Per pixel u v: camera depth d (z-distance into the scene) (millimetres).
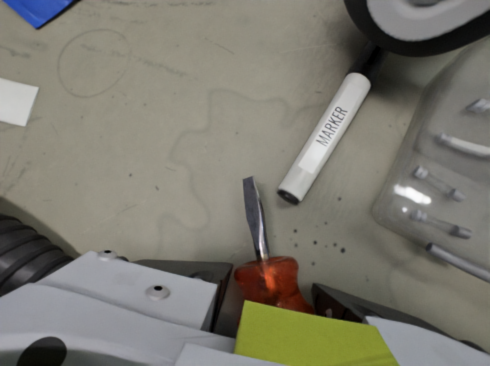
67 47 189
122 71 181
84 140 172
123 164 166
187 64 177
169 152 165
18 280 129
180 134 167
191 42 180
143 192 161
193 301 64
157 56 180
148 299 61
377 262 143
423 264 140
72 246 158
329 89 165
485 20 110
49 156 172
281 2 182
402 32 101
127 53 183
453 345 67
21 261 131
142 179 163
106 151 169
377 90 162
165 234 155
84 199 164
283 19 178
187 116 169
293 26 176
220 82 172
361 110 160
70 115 177
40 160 172
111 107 175
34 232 149
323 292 114
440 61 163
